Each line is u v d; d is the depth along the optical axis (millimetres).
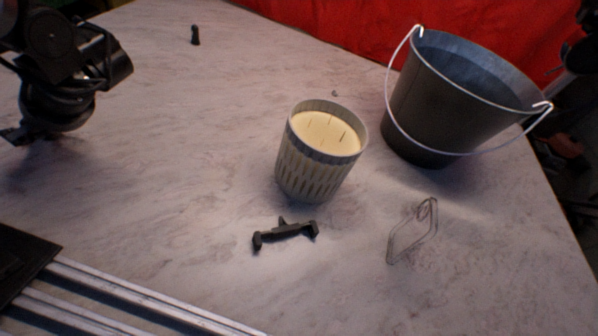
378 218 557
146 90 612
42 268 337
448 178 701
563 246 654
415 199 621
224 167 535
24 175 424
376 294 454
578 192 1879
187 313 353
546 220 699
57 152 463
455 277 517
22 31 245
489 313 488
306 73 843
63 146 473
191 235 435
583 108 2015
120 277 373
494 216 656
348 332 406
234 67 760
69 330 325
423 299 471
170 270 395
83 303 345
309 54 926
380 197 596
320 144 471
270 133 631
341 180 503
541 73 927
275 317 392
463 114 534
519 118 533
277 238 470
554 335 495
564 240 669
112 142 504
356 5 928
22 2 241
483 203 675
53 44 272
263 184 535
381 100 860
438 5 858
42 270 355
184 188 484
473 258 557
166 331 349
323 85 825
